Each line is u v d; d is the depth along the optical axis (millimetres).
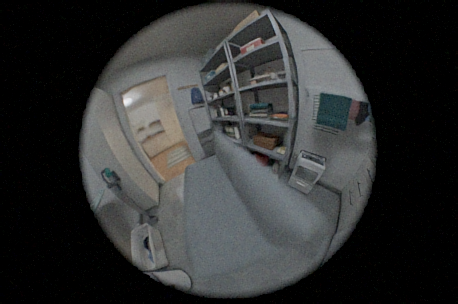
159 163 2288
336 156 464
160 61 660
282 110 863
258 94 991
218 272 143
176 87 1067
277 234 172
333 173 520
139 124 2486
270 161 1296
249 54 483
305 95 535
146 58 468
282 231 155
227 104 1640
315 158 588
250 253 225
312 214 116
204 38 599
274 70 578
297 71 459
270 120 735
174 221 746
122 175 515
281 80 426
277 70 614
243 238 310
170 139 3317
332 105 265
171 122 3122
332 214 325
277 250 204
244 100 1259
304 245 266
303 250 229
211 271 146
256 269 237
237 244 283
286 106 794
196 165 1037
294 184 829
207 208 523
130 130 786
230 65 656
